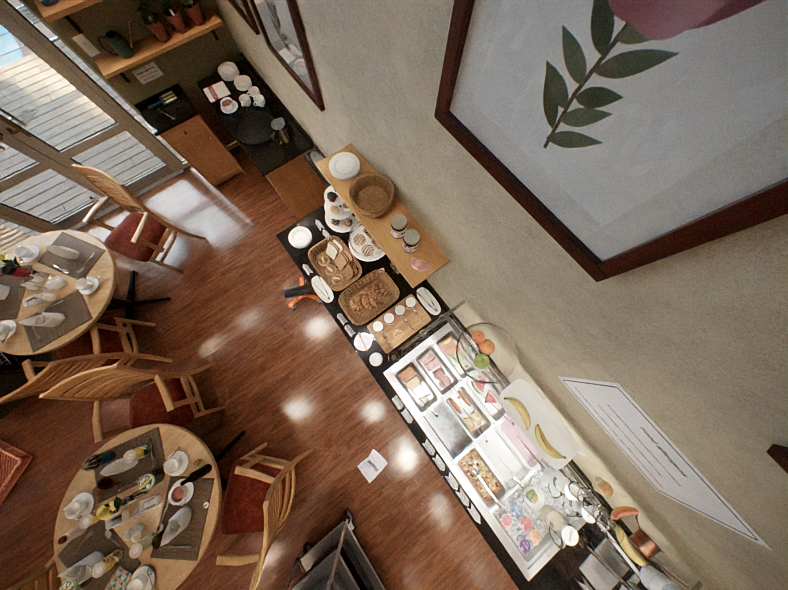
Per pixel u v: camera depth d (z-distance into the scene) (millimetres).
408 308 1780
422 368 1794
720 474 691
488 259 1001
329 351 2653
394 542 2249
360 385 2570
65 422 2500
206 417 2503
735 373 508
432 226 1242
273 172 2236
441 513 2300
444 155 845
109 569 1578
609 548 1484
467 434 1806
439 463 1565
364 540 2253
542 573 1468
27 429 2487
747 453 590
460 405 1756
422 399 1735
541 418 1221
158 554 1645
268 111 2322
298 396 2547
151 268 2887
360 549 2070
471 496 1559
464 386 1726
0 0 1733
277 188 2402
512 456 1665
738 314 446
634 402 792
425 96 757
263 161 2190
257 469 1982
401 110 894
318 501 2326
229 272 2872
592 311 716
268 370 2609
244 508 1908
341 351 2653
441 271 1505
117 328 2264
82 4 1696
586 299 708
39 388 1828
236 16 1882
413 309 1827
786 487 564
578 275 681
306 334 2697
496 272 1010
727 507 737
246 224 3019
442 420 1829
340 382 2577
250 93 2293
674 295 513
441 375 1768
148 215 2320
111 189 2273
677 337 560
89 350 2197
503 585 2173
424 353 1841
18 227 3018
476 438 1649
